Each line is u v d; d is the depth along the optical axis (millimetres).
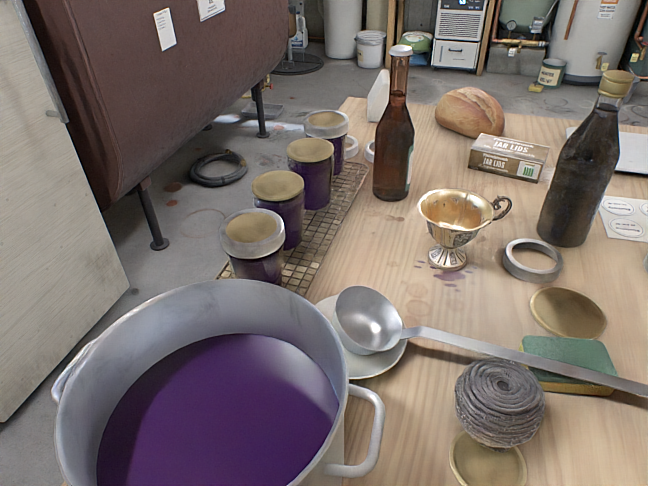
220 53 1985
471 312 569
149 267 1942
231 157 2619
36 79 1259
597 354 487
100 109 1438
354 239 686
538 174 778
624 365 505
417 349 528
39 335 1422
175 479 352
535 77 3520
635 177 799
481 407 404
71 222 1462
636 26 3397
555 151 877
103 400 382
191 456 365
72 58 1353
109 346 379
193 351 445
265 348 445
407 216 727
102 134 1500
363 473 308
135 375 418
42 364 1453
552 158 856
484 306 576
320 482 320
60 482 1265
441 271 628
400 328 514
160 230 2011
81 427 346
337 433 326
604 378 458
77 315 1557
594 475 416
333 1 3691
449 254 626
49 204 1371
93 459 357
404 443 443
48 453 1329
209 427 384
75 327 1558
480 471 419
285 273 632
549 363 468
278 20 2464
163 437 378
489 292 595
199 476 353
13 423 1405
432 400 478
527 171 785
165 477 353
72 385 340
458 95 909
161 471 357
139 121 1581
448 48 3533
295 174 613
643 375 494
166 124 1730
